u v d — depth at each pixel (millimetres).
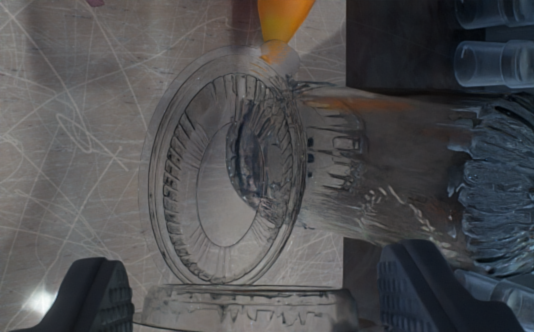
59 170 317
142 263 354
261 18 360
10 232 304
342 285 462
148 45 341
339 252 454
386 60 465
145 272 356
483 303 105
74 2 312
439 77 508
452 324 100
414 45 484
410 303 115
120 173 339
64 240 323
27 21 297
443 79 512
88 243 332
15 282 308
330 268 450
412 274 119
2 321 305
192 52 359
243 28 380
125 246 346
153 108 348
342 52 434
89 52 320
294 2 352
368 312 484
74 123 320
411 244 131
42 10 302
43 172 312
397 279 124
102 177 333
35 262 314
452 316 101
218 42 370
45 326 102
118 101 334
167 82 352
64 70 313
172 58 352
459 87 527
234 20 375
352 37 440
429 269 120
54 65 309
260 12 360
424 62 494
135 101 340
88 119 324
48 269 318
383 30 460
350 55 441
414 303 110
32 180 308
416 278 117
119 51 331
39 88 306
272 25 354
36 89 305
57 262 321
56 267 321
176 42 352
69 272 125
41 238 315
